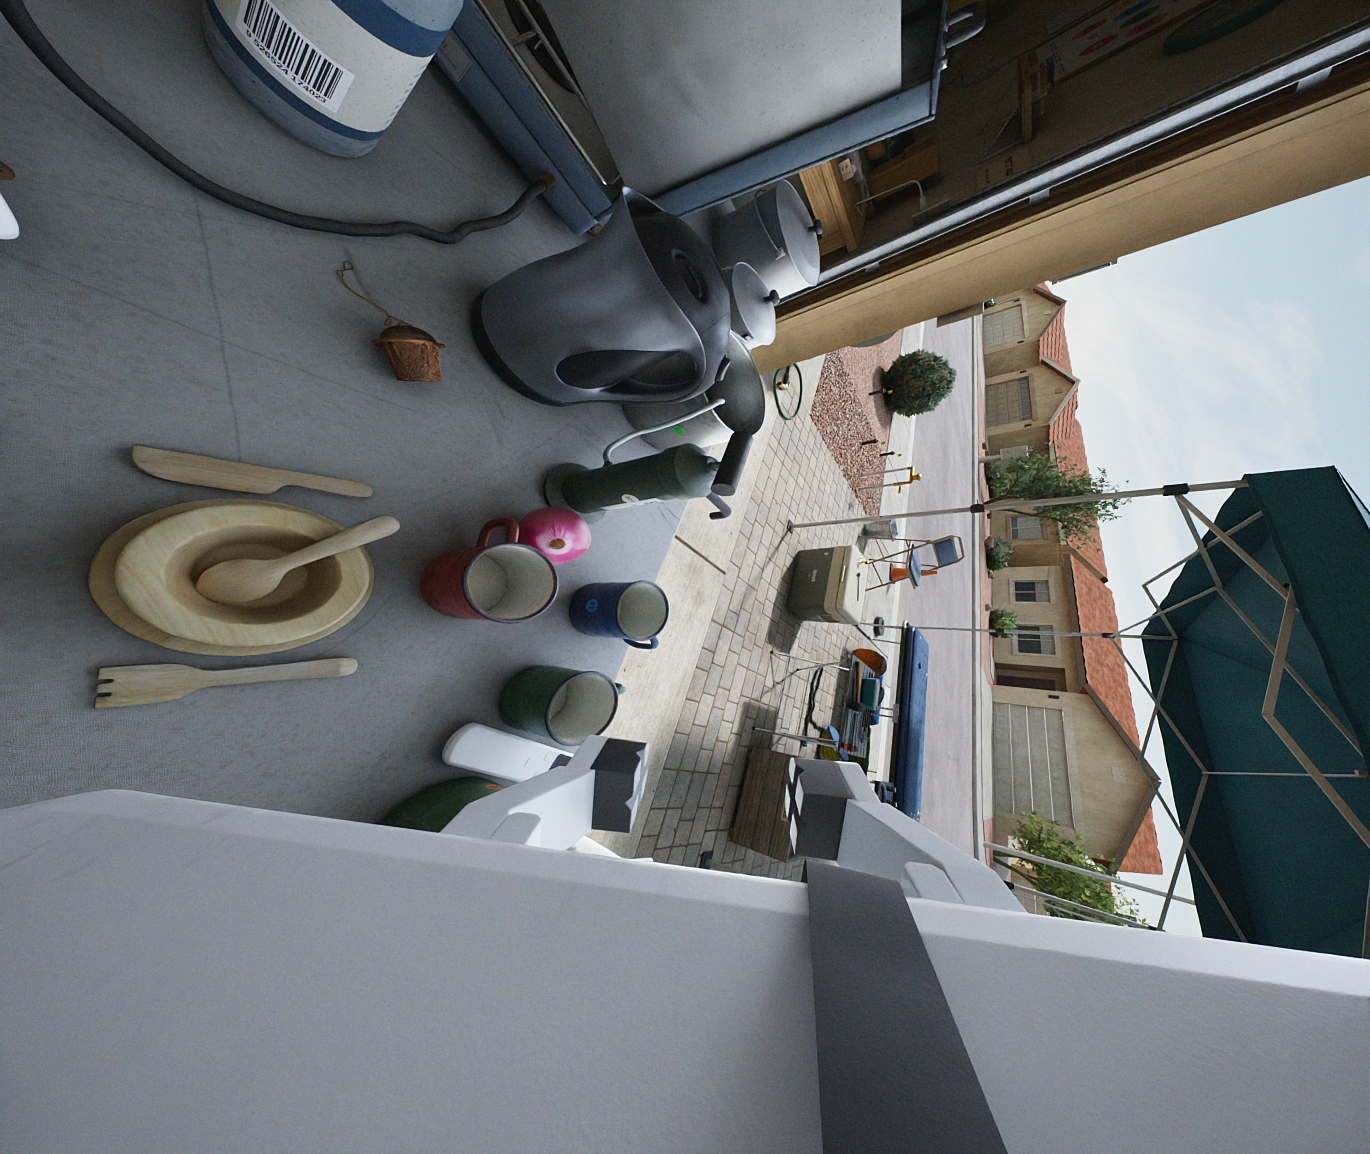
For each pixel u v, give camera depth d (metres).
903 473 5.969
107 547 0.244
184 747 0.271
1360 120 0.984
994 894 0.062
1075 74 1.633
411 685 0.373
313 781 0.319
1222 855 2.597
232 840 0.056
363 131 0.328
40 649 0.233
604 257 0.347
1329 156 1.043
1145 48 1.493
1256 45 1.200
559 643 0.495
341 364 0.345
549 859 0.057
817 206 1.540
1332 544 1.488
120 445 0.257
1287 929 2.266
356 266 0.356
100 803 0.062
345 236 0.351
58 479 0.240
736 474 0.379
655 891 0.052
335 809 0.328
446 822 0.325
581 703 0.476
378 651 0.355
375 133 0.336
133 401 0.262
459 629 0.407
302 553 0.291
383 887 0.050
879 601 4.609
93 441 0.249
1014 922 0.051
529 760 0.428
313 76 0.286
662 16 0.352
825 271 1.586
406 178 0.389
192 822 0.059
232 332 0.297
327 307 0.339
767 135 0.405
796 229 0.753
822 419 3.476
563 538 0.422
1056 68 1.740
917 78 0.438
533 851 0.058
